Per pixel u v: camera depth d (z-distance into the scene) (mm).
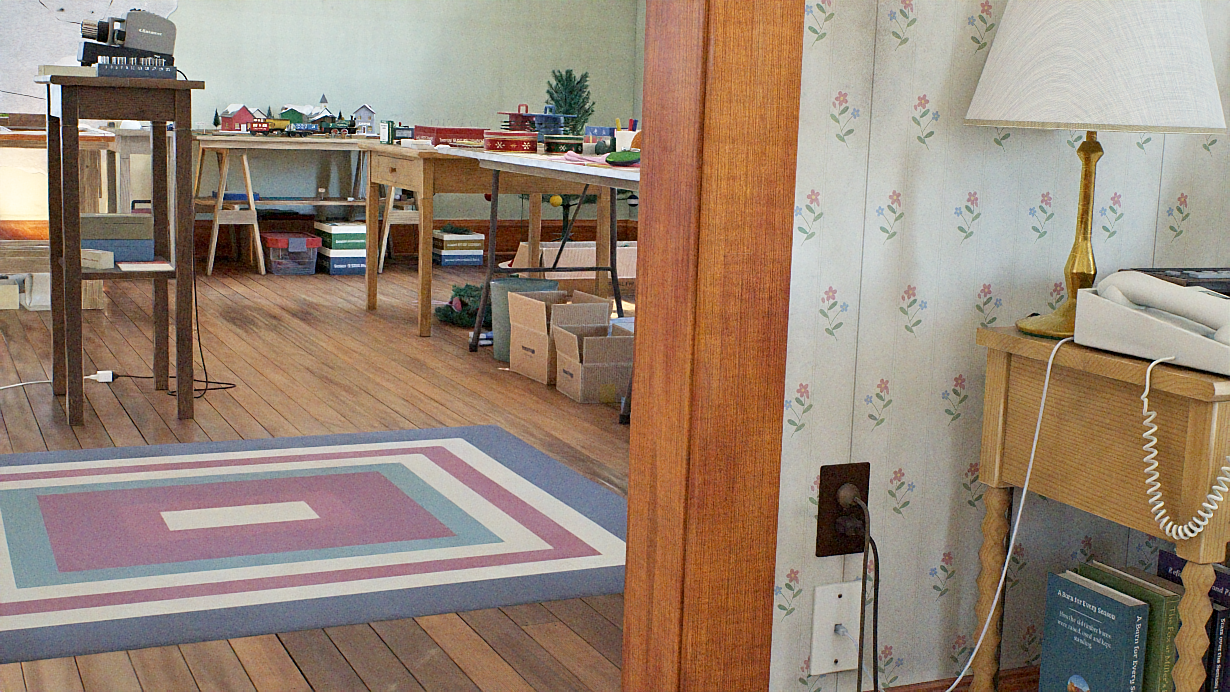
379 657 2548
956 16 1816
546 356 5029
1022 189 1898
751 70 1689
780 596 1840
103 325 5957
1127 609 1707
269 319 6263
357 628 2683
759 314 1742
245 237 8258
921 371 1876
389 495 3560
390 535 3237
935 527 1923
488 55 8988
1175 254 2021
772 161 1718
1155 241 2003
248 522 3297
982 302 1899
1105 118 1614
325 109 8215
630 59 9374
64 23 7989
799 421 1812
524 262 7367
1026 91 1661
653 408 1823
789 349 1791
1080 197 1762
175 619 2681
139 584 2862
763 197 1721
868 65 1776
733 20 1670
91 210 6375
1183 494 1549
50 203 4497
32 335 5663
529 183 6045
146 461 3802
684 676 1784
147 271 4245
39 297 6460
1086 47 1631
